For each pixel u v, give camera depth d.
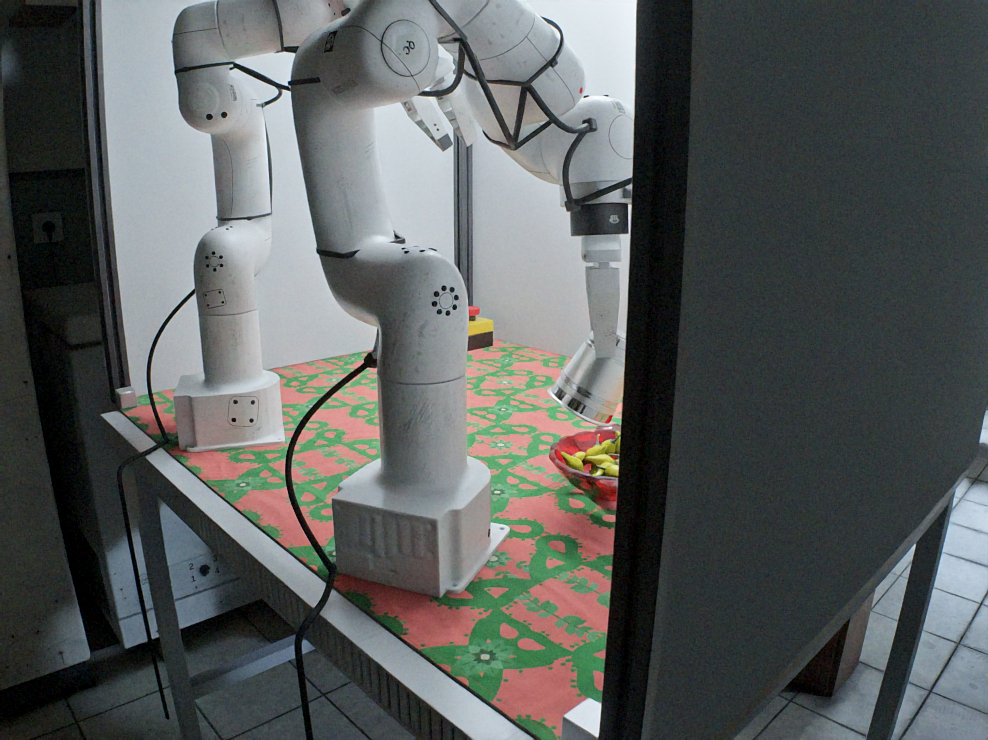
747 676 0.457
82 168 1.940
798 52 0.342
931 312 0.588
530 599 0.607
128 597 1.627
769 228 0.351
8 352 1.299
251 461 0.900
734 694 0.448
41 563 1.410
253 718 1.502
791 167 0.356
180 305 0.979
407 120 1.418
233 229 0.928
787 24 0.330
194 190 1.163
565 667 0.519
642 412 0.348
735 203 0.324
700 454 0.346
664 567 0.351
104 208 1.049
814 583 0.508
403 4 0.527
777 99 0.334
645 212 0.323
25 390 1.334
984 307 0.749
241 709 1.528
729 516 0.382
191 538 1.715
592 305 0.679
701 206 0.305
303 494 0.808
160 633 1.242
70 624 1.473
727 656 0.425
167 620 1.230
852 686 1.570
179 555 1.701
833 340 0.436
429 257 0.600
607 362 0.716
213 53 0.842
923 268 0.548
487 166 1.483
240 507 0.773
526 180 1.410
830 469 0.479
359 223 0.679
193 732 1.303
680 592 0.362
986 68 0.612
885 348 0.513
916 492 0.674
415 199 1.470
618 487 0.364
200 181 1.167
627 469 0.358
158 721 1.471
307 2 0.819
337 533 0.635
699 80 0.290
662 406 0.335
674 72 0.297
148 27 1.051
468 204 1.531
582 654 0.534
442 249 1.544
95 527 1.583
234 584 1.820
